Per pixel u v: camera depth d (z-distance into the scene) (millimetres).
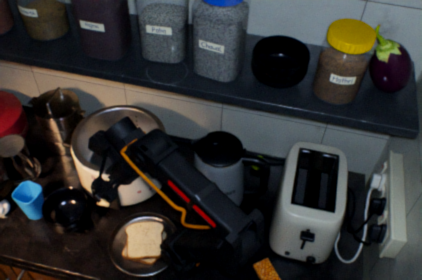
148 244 1166
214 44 911
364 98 963
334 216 1049
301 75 926
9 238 1196
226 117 1341
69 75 1368
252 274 1151
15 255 1165
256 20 1075
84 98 1430
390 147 1208
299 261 1171
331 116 929
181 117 1388
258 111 1293
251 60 964
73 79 1377
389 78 911
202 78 988
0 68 1419
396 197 994
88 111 1473
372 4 978
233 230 781
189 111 1360
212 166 1107
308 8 1020
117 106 1289
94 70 995
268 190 1325
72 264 1154
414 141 1010
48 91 1341
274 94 962
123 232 1216
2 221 1229
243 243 835
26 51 1030
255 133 1363
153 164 835
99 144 954
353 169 1378
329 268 1169
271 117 1298
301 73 921
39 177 1329
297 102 948
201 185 823
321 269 1166
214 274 1148
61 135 1319
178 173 829
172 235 1073
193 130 1419
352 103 951
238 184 1181
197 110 1349
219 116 1345
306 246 1111
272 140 1368
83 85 1386
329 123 1262
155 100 1360
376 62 912
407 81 928
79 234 1210
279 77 911
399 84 923
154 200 1289
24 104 1525
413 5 958
